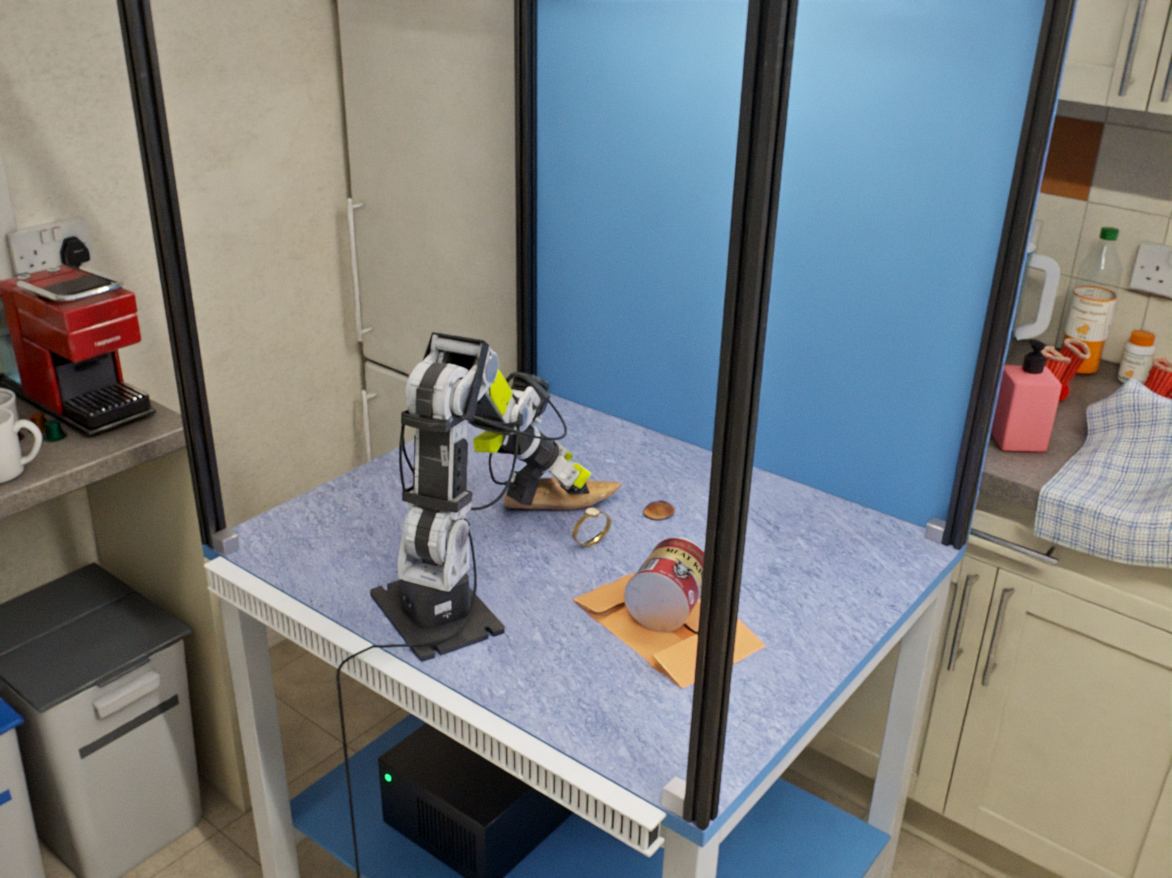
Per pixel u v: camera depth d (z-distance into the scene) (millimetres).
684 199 1895
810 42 1661
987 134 1551
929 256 1664
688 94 1819
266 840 2008
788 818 2059
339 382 2768
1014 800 2077
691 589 1535
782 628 1584
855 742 2274
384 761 1954
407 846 1981
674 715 1418
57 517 2282
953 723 2095
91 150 2105
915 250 1674
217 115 2287
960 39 1528
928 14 1543
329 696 2680
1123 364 2160
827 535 1805
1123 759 1907
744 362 994
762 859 1973
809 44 1663
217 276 2404
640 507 1869
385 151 2445
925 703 1937
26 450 1829
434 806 1899
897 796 1989
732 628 1142
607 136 1947
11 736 1896
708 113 1809
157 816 2214
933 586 1711
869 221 1703
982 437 1682
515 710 1420
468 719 1407
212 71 2248
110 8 2051
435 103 2299
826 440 1889
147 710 2102
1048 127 1488
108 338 1837
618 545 1765
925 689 1907
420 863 1948
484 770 1940
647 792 1301
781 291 1841
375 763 2159
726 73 1764
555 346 2199
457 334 2502
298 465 2746
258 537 1761
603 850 1983
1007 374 1886
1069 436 1962
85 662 2022
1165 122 2052
